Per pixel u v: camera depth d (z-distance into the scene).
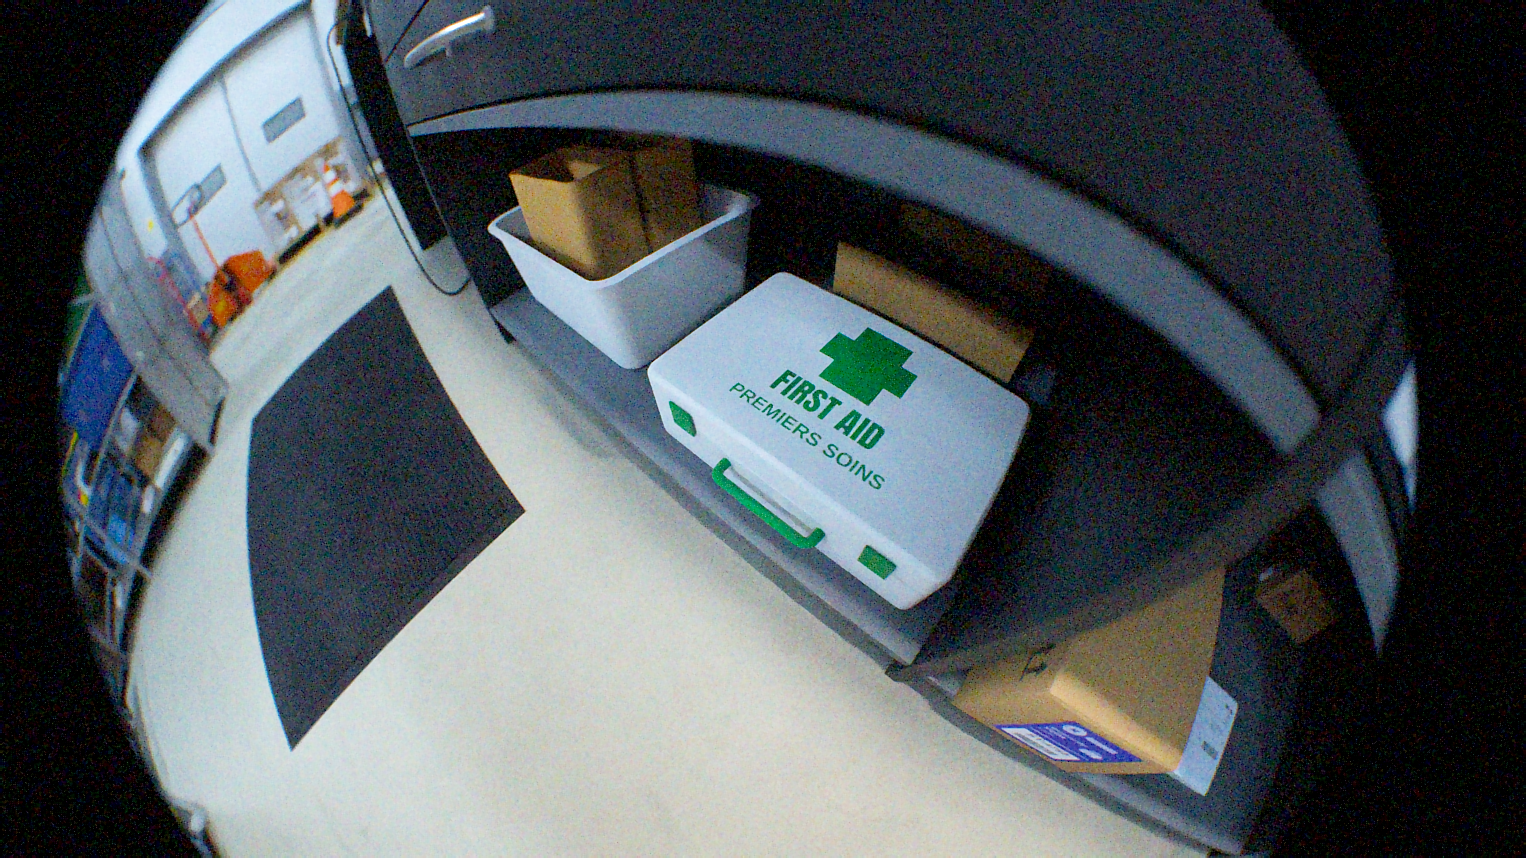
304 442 0.695
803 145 0.109
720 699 0.431
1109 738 0.161
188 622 0.351
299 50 1.125
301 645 0.417
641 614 0.495
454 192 0.540
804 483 0.357
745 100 0.109
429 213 1.128
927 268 0.619
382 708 0.391
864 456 0.367
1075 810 0.267
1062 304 0.565
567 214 0.467
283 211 1.535
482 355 0.799
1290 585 0.193
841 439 0.378
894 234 0.702
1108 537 0.146
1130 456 0.163
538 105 0.177
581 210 0.454
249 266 1.488
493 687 0.433
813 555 0.429
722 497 0.474
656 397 0.468
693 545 0.547
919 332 0.573
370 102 0.694
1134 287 0.066
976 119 0.069
